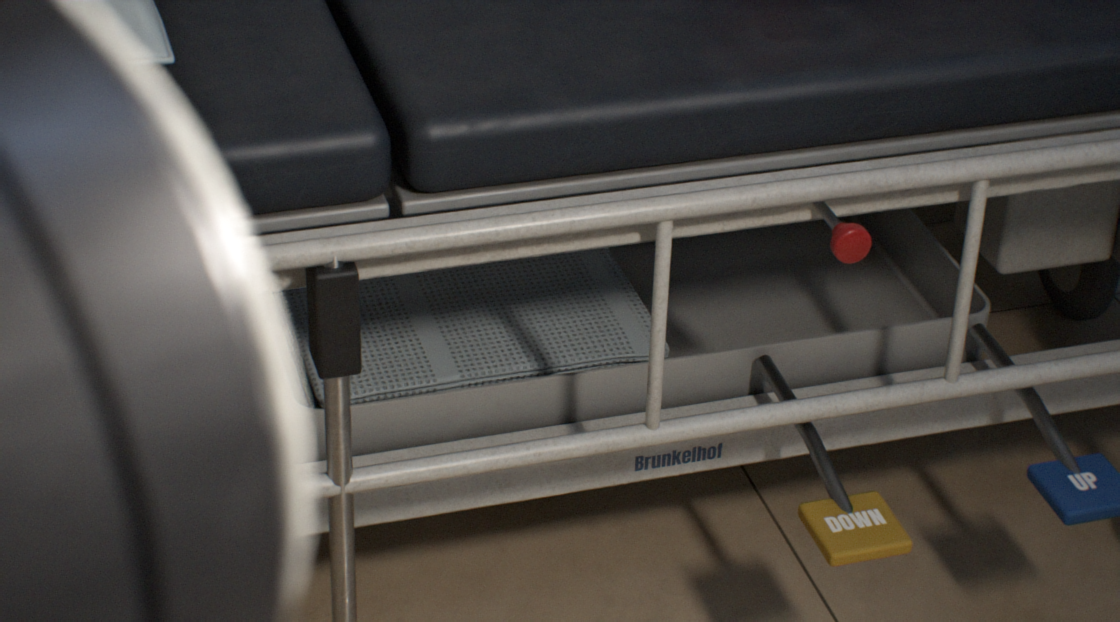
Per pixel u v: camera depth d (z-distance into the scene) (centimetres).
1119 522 233.7
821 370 210.7
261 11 187.4
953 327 190.9
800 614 219.0
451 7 189.3
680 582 222.8
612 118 175.4
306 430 196.9
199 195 22.0
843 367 211.3
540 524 230.3
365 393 202.5
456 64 179.6
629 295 218.3
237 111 171.1
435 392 198.6
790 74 180.2
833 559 185.3
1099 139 189.9
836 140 183.4
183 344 21.0
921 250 228.7
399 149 174.7
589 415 205.0
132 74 22.2
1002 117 187.2
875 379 211.6
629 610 218.7
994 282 275.9
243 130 168.4
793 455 208.1
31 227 20.4
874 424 209.0
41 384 20.0
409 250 168.6
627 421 204.2
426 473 180.8
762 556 226.8
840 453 243.0
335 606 186.1
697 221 180.0
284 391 22.3
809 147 184.4
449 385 205.2
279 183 169.1
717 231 181.2
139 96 21.5
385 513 196.8
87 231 20.6
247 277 22.0
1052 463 197.4
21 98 20.9
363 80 178.7
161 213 21.1
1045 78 186.1
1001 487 238.5
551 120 173.9
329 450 177.1
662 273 177.6
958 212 235.8
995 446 245.1
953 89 183.8
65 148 20.8
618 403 205.3
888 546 186.5
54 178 20.6
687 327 224.0
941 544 229.5
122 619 21.1
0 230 20.1
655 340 181.2
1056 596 222.7
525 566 224.2
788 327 224.5
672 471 204.5
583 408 204.3
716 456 205.1
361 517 196.2
